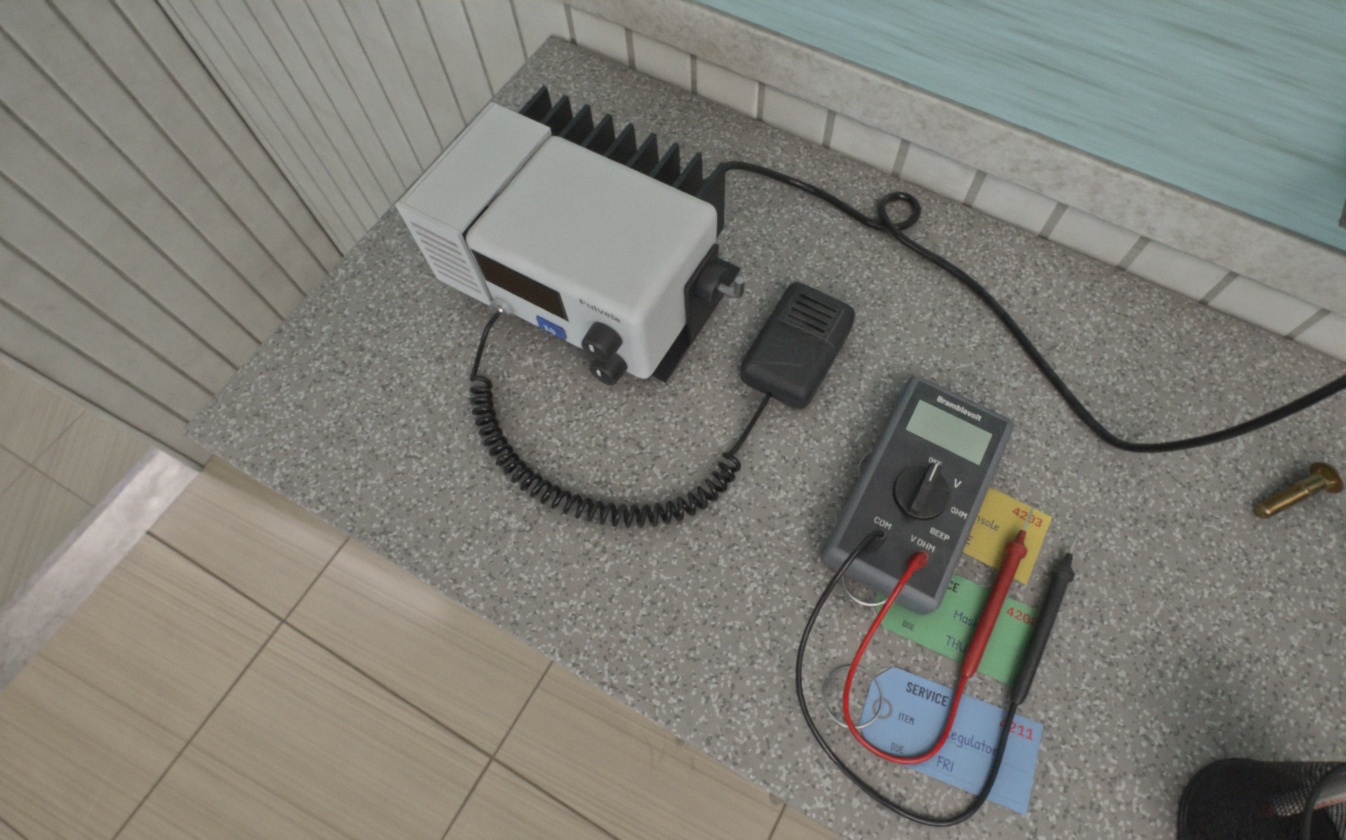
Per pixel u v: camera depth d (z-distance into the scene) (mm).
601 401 525
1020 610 466
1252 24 403
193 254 1243
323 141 1127
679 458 508
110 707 1284
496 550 480
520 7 675
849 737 436
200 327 1318
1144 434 518
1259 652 458
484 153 485
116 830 1207
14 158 961
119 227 1117
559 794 1234
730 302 560
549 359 539
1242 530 490
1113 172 507
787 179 595
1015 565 467
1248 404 528
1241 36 410
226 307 1347
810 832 1214
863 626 462
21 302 1044
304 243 1441
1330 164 441
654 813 1224
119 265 1142
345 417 518
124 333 1198
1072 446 513
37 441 1487
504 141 490
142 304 1203
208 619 1346
